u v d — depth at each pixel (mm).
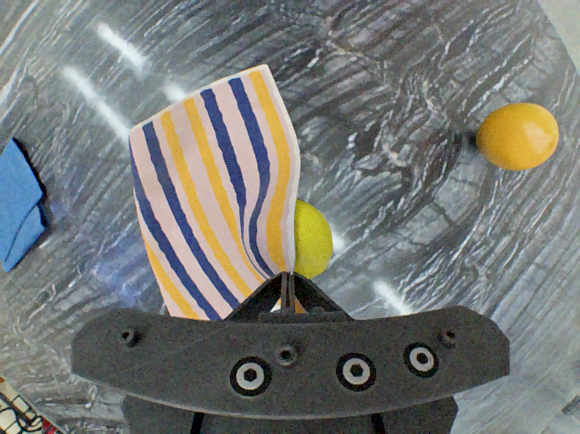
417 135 175
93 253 187
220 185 177
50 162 170
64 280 191
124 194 178
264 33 159
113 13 147
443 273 197
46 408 237
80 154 170
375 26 158
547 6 260
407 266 194
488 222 190
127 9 147
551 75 161
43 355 212
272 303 109
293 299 80
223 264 187
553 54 155
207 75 164
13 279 191
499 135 123
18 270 189
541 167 181
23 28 138
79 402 228
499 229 192
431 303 202
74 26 145
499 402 250
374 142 176
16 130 161
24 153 166
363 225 187
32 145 165
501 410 257
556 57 156
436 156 178
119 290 193
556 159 179
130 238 185
